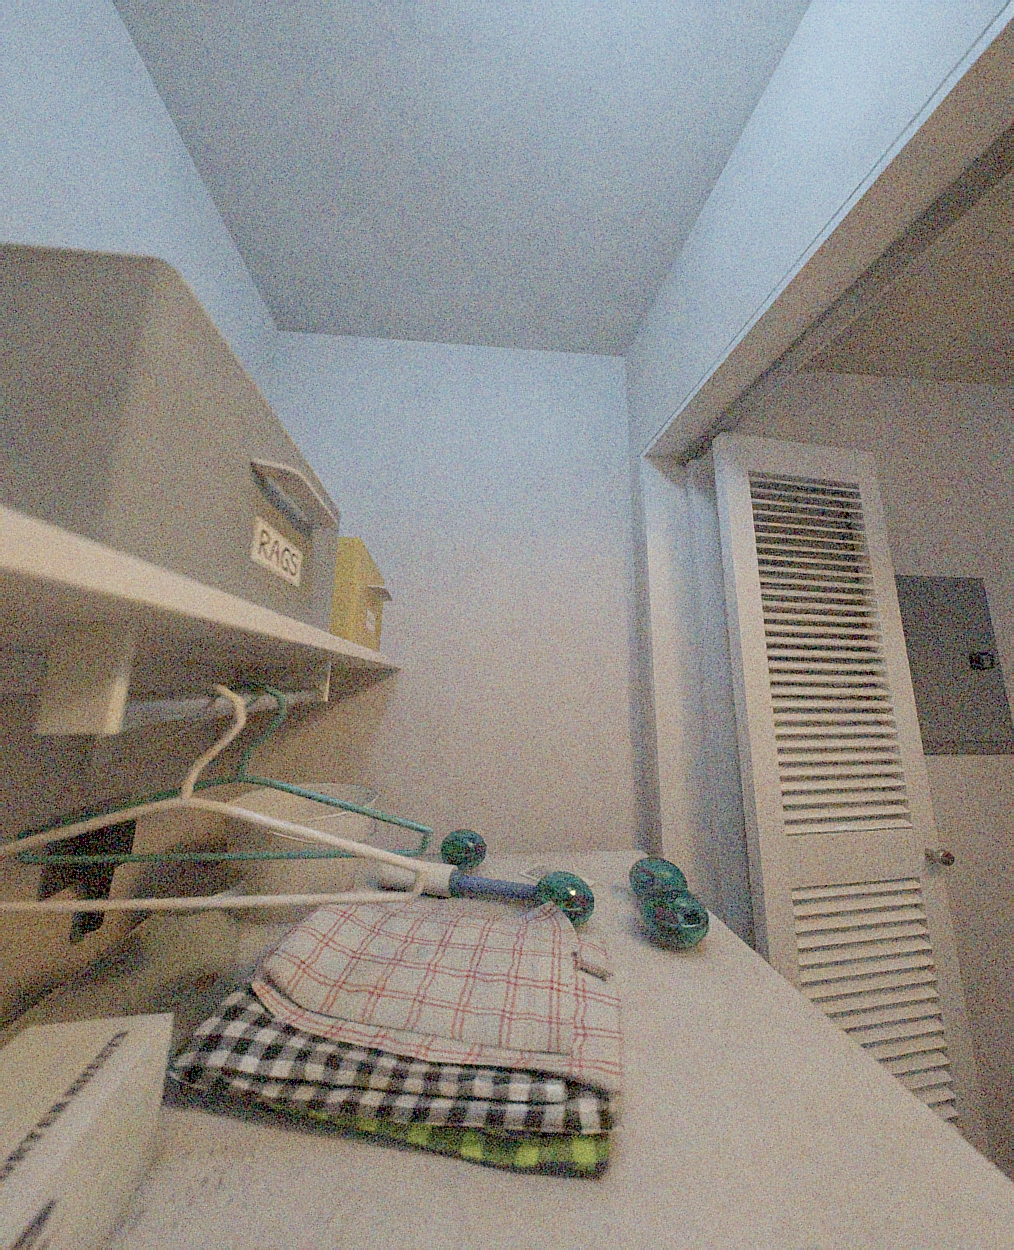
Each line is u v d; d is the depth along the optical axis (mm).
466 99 598
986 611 1002
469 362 1024
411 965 380
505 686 883
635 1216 235
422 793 830
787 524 796
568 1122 259
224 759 813
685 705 837
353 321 970
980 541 1047
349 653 424
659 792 803
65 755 492
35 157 432
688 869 779
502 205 730
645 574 899
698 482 900
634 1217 234
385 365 1004
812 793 722
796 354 622
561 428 1011
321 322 974
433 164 673
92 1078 227
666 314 850
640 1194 245
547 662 900
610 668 909
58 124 454
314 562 399
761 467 811
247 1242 222
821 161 485
